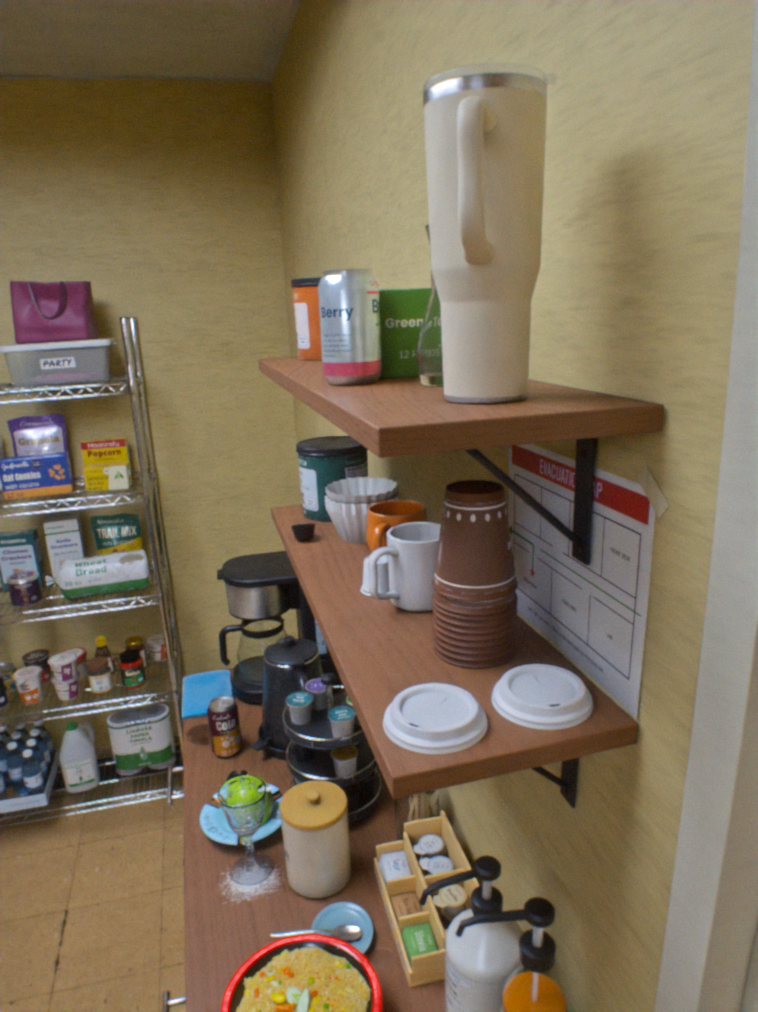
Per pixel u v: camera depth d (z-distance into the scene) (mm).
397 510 1042
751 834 508
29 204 2197
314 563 1045
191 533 2625
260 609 1615
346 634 812
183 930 2073
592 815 721
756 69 397
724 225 454
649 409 530
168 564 2633
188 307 2412
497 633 716
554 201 660
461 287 542
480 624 708
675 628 555
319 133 1647
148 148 2246
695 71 460
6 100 2102
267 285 2462
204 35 1875
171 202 2309
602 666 669
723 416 478
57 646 2601
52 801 2669
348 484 1187
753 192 413
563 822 789
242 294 2448
